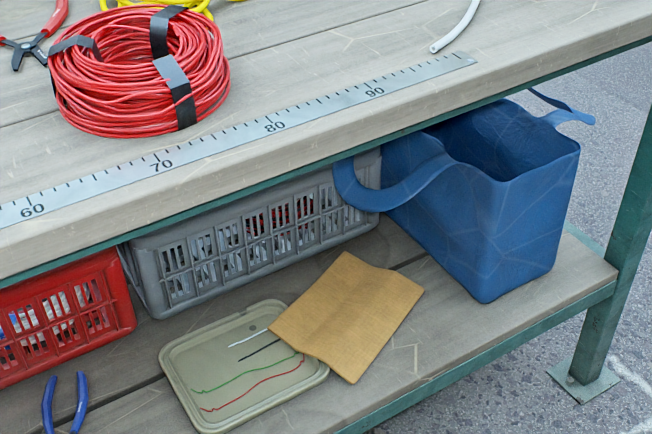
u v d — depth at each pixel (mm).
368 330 1061
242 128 616
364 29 749
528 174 979
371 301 1098
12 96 664
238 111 638
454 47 717
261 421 961
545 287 1132
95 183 563
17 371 1001
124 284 1010
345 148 639
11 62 699
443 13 773
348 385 1002
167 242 1006
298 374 1015
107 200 549
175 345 1050
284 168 614
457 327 1075
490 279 1069
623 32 758
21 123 630
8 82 683
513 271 1094
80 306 997
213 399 986
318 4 795
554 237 1097
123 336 1071
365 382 1005
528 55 702
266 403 973
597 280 1141
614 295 1191
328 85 668
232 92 662
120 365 1035
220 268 1091
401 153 1144
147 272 1018
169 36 687
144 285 1036
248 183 602
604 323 1235
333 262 1163
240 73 687
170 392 999
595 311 1244
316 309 1088
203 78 614
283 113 632
